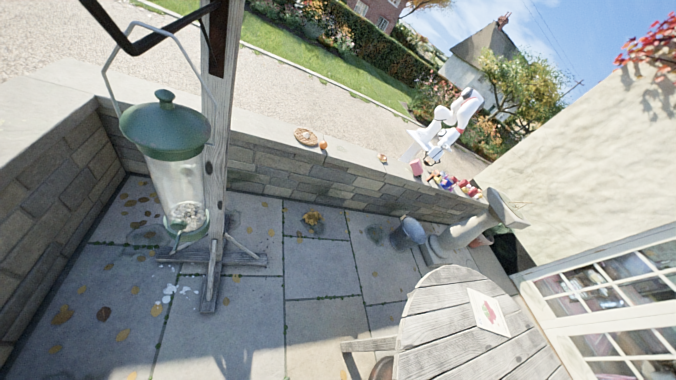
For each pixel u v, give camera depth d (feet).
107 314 2.531
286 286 3.977
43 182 2.134
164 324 2.765
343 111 10.121
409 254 6.265
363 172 4.986
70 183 2.512
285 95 8.332
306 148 4.055
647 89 5.602
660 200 5.185
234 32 1.023
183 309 2.980
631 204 5.666
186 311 2.984
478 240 7.933
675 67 5.052
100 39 5.308
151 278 3.018
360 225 6.043
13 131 1.825
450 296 2.623
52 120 2.075
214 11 0.930
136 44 0.401
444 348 2.076
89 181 2.817
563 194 7.203
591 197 6.500
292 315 3.690
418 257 6.377
